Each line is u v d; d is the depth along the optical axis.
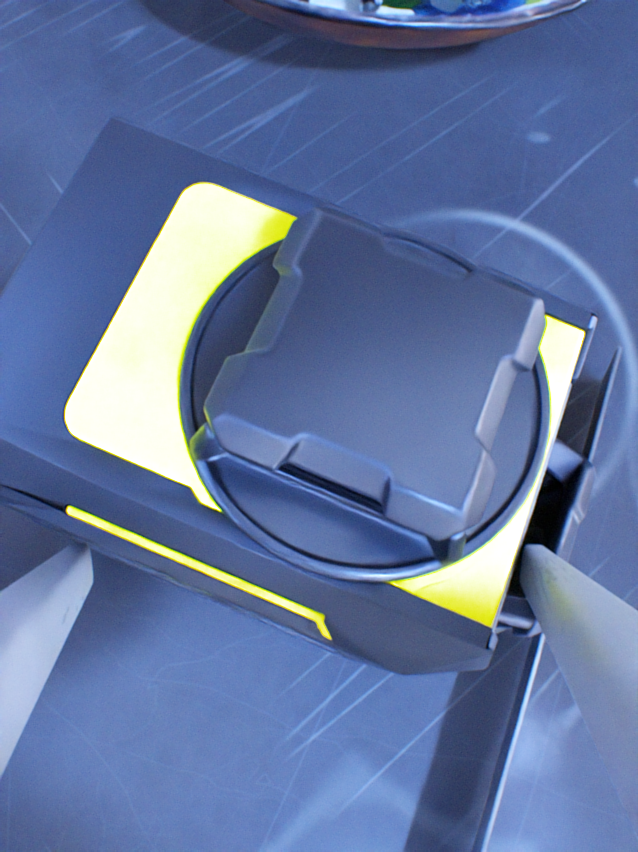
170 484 0.119
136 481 0.119
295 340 0.108
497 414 0.110
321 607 0.121
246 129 0.253
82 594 0.140
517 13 0.208
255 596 0.125
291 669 0.204
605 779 0.202
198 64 0.259
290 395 0.105
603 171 0.261
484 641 0.116
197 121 0.252
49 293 0.126
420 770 0.199
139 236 0.131
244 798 0.193
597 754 0.204
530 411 0.126
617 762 0.099
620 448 0.231
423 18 0.205
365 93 0.262
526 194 0.255
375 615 0.118
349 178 0.251
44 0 0.262
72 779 0.191
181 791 0.192
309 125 0.256
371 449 0.104
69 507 0.125
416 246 0.133
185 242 0.132
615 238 0.253
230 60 0.261
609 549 0.221
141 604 0.205
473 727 0.203
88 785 0.191
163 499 0.119
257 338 0.110
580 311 0.135
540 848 0.196
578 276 0.247
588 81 0.272
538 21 0.212
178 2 0.267
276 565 0.118
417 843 0.193
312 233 0.113
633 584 0.218
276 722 0.199
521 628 0.161
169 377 0.124
